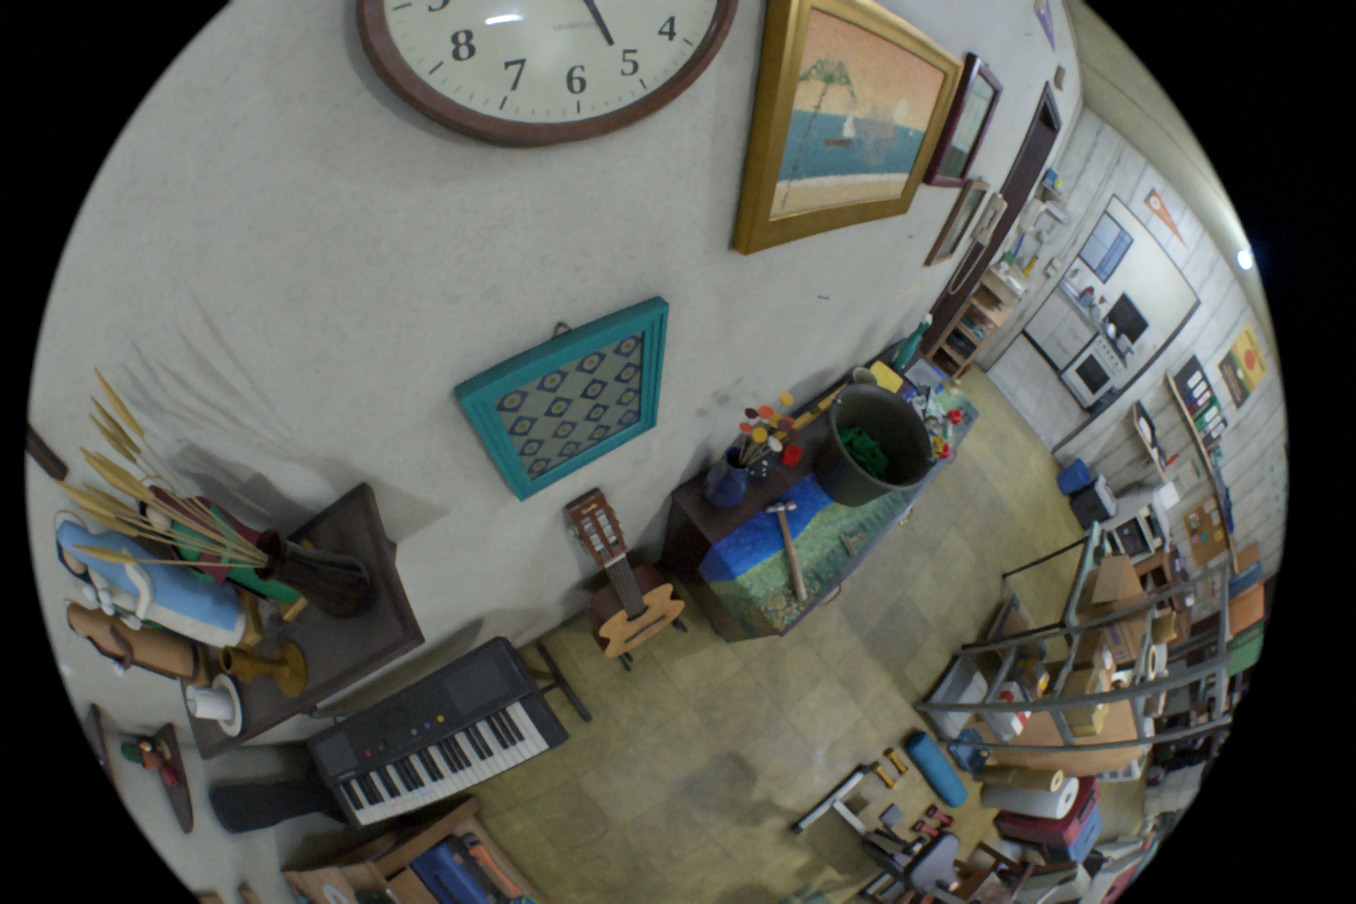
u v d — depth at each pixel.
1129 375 1.968
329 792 0.661
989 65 0.233
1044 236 1.418
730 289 0.492
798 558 0.949
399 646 0.272
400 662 0.810
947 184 0.520
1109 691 0.414
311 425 0.254
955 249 0.883
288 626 0.259
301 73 0.060
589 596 1.463
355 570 0.299
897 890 0.641
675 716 1.411
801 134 0.296
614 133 0.230
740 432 1.000
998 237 1.321
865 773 1.212
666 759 1.317
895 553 1.779
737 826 1.157
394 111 0.126
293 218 0.133
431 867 0.719
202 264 0.095
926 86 0.269
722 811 1.196
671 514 1.173
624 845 1.103
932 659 1.503
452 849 0.830
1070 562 1.726
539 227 0.270
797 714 1.412
